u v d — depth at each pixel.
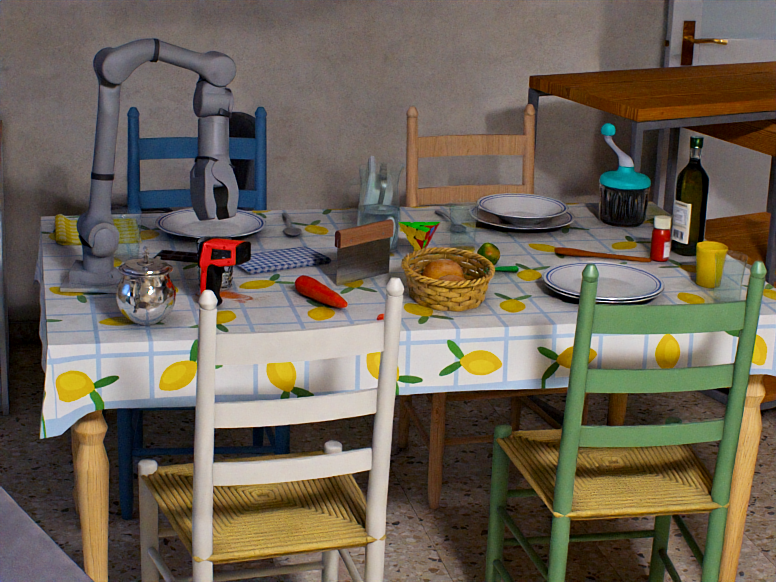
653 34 5.261
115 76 3.144
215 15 4.910
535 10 5.142
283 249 3.534
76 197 4.983
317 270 3.436
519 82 5.205
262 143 4.096
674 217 3.653
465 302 3.202
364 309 3.197
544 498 3.109
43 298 3.296
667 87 4.452
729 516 3.470
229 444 4.382
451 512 4.026
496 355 3.138
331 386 3.076
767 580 3.716
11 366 4.877
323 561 3.343
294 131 5.082
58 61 4.840
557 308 3.250
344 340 2.731
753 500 4.146
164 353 2.980
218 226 3.713
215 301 2.624
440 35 5.095
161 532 3.195
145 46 3.167
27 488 4.049
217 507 2.992
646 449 3.333
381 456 2.857
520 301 3.284
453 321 3.147
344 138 5.127
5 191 4.924
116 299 3.040
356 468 2.860
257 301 3.220
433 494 4.028
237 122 4.672
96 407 2.976
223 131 3.266
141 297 3.000
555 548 3.071
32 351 5.012
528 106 4.249
